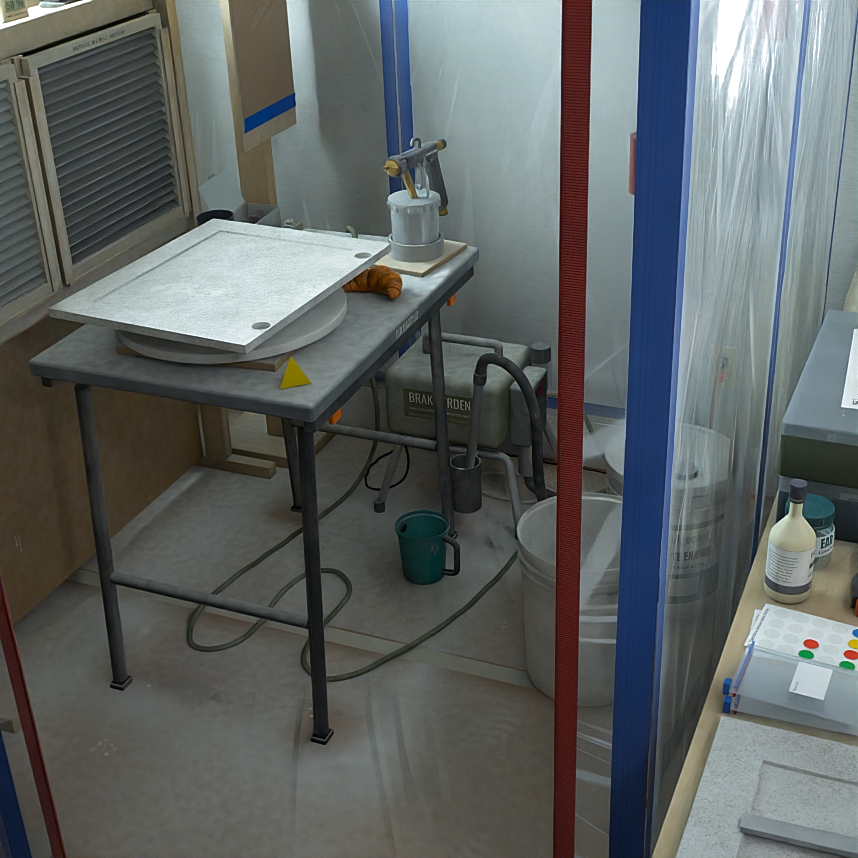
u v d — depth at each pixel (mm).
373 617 3065
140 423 3381
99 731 2749
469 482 3263
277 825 2492
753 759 1446
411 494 3552
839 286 3156
